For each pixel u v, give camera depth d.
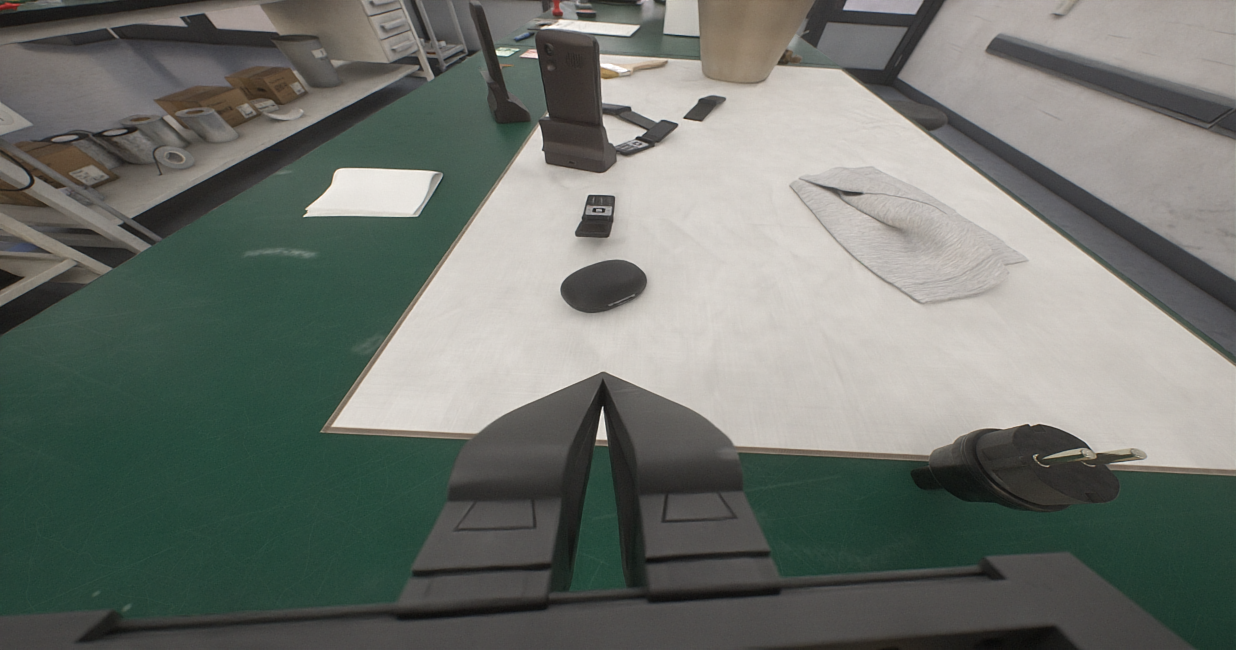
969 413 0.235
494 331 0.264
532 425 0.077
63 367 0.228
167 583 0.158
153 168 1.435
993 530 0.188
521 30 1.063
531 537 0.055
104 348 0.239
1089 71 1.970
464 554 0.052
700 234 0.364
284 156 1.981
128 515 0.175
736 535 0.057
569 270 0.316
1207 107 1.540
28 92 2.456
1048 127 2.176
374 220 0.356
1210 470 0.215
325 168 0.425
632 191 0.419
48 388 0.218
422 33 3.437
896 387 0.246
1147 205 1.719
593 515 0.184
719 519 0.060
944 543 0.183
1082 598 0.051
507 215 0.372
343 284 0.292
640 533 0.061
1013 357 0.270
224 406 0.215
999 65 2.521
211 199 1.654
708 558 0.054
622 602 0.050
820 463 0.208
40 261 1.064
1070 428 0.230
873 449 0.215
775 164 0.489
